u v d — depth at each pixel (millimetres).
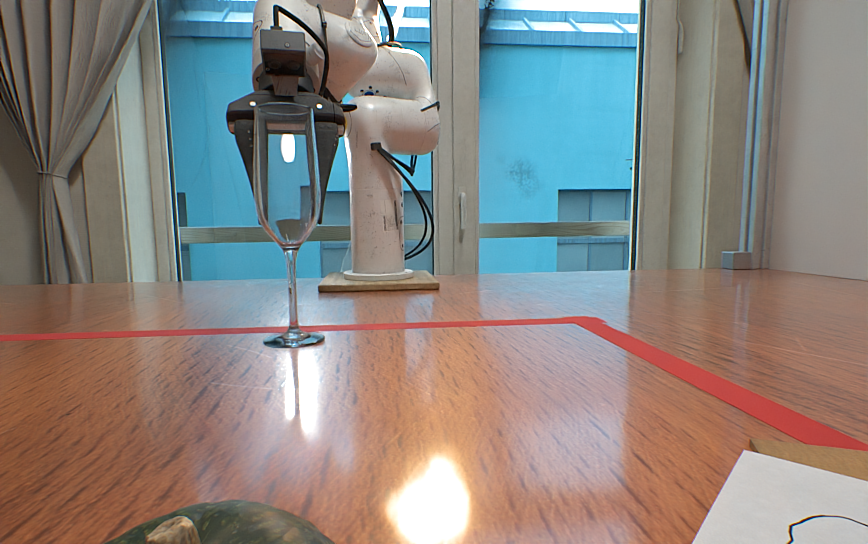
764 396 313
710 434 260
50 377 372
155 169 1783
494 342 458
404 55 880
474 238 1919
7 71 1420
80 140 1485
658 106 1936
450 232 1926
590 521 187
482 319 563
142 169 1723
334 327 531
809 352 410
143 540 104
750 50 1770
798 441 250
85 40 1446
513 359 402
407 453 244
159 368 392
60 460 241
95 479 223
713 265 1830
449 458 238
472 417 286
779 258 1012
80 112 1465
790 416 280
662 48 1910
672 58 1940
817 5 912
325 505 200
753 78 1018
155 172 1784
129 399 324
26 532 185
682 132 1923
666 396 315
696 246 1859
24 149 1552
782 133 997
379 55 856
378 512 195
